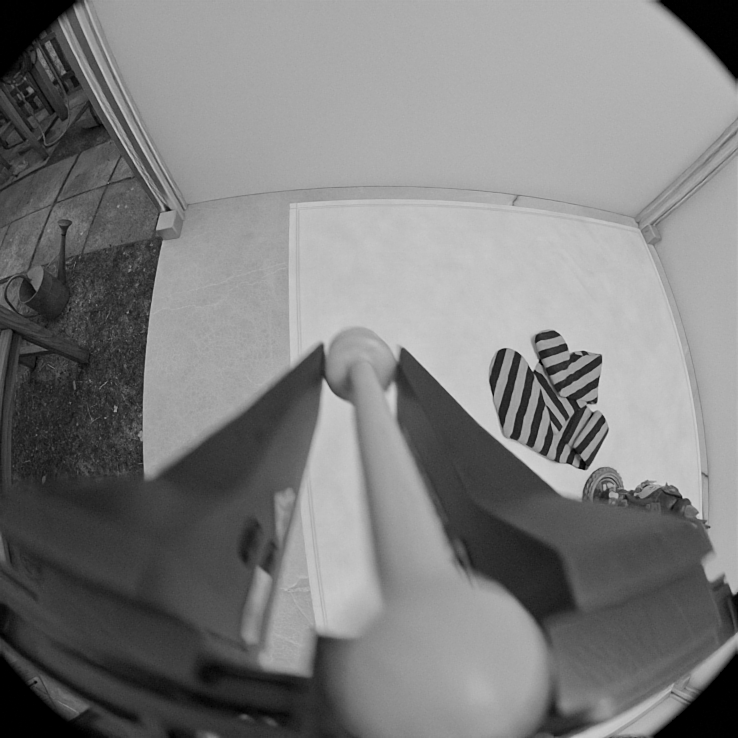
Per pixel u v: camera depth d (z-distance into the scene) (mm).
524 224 431
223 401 339
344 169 387
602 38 168
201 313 361
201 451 51
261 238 391
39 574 791
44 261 1143
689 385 395
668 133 264
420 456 70
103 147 1355
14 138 1425
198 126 278
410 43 216
